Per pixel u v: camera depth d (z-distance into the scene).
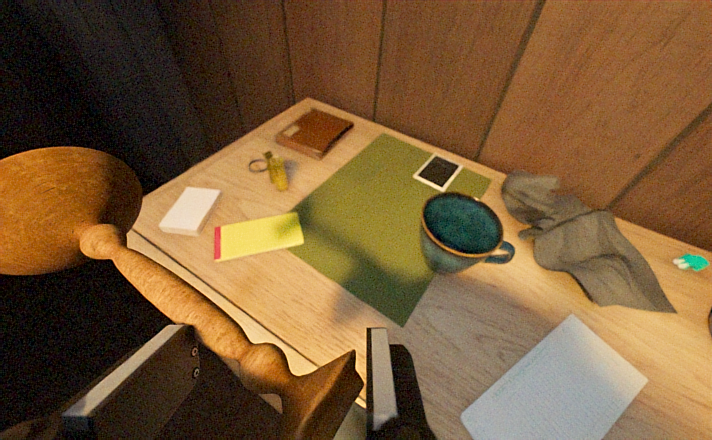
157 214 0.407
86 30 1.005
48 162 0.115
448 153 0.532
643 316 0.347
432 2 0.420
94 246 0.118
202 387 0.974
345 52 0.541
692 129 0.362
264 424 0.918
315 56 0.581
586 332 0.328
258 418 0.927
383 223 0.417
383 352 0.086
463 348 0.312
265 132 0.544
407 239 0.401
